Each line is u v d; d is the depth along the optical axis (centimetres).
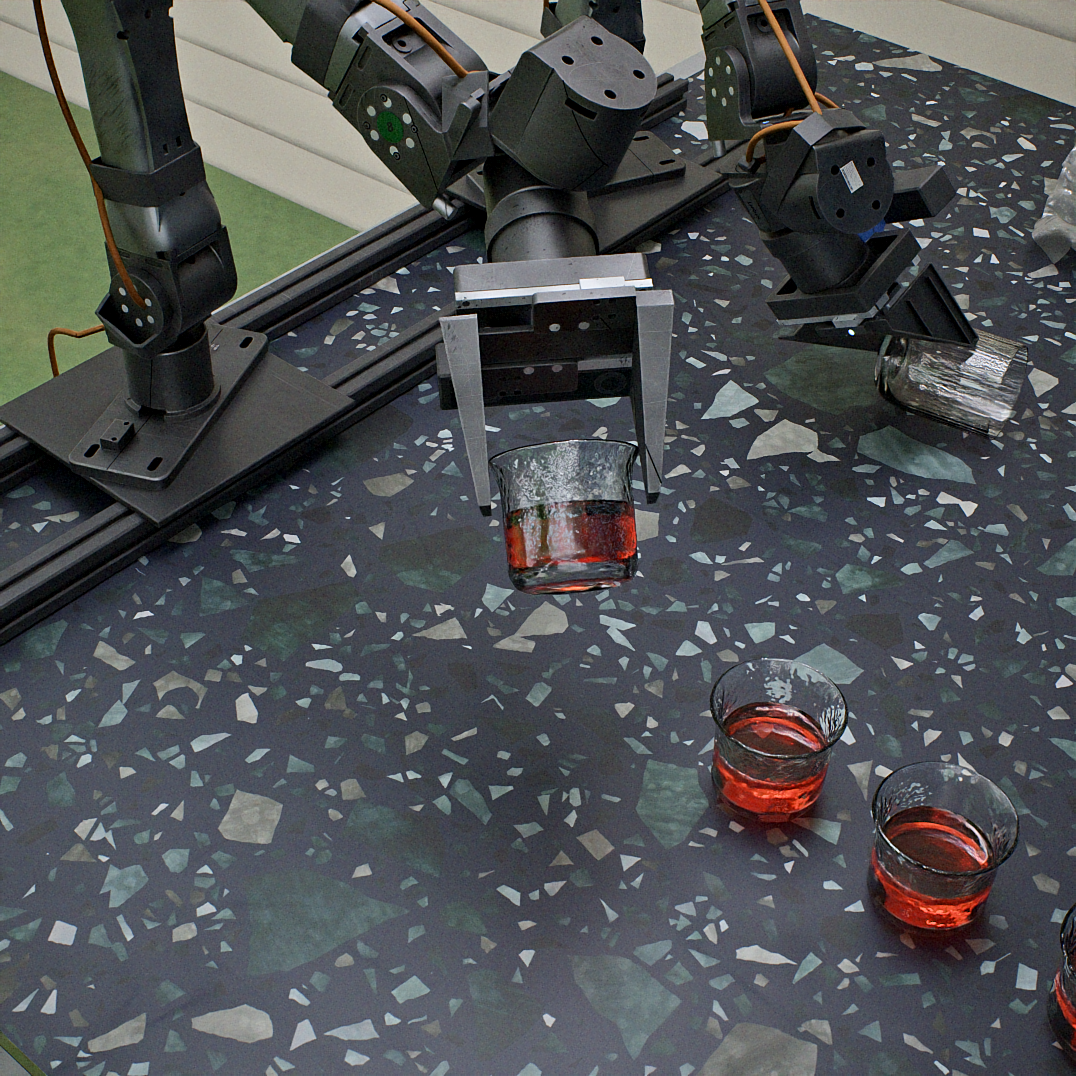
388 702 107.6
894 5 206.3
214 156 306.1
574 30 88.1
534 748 105.0
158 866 97.4
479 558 118.2
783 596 116.0
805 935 94.8
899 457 127.9
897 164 162.6
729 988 92.1
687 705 108.0
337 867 97.7
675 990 91.9
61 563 112.2
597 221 146.0
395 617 113.5
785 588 116.6
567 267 87.4
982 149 165.3
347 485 123.9
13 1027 89.1
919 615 114.8
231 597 114.6
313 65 94.2
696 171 153.0
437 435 128.7
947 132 167.8
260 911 95.2
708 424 130.5
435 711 107.1
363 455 126.6
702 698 108.5
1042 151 165.4
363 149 280.1
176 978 91.7
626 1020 90.4
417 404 131.6
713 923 95.3
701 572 117.6
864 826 100.9
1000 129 168.6
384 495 123.1
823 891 97.2
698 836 100.0
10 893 95.7
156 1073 87.3
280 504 122.1
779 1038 89.8
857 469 126.7
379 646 111.4
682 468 126.3
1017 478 126.4
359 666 110.0
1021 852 99.6
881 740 106.1
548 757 104.4
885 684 109.8
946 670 110.9
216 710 106.7
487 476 86.8
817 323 129.1
